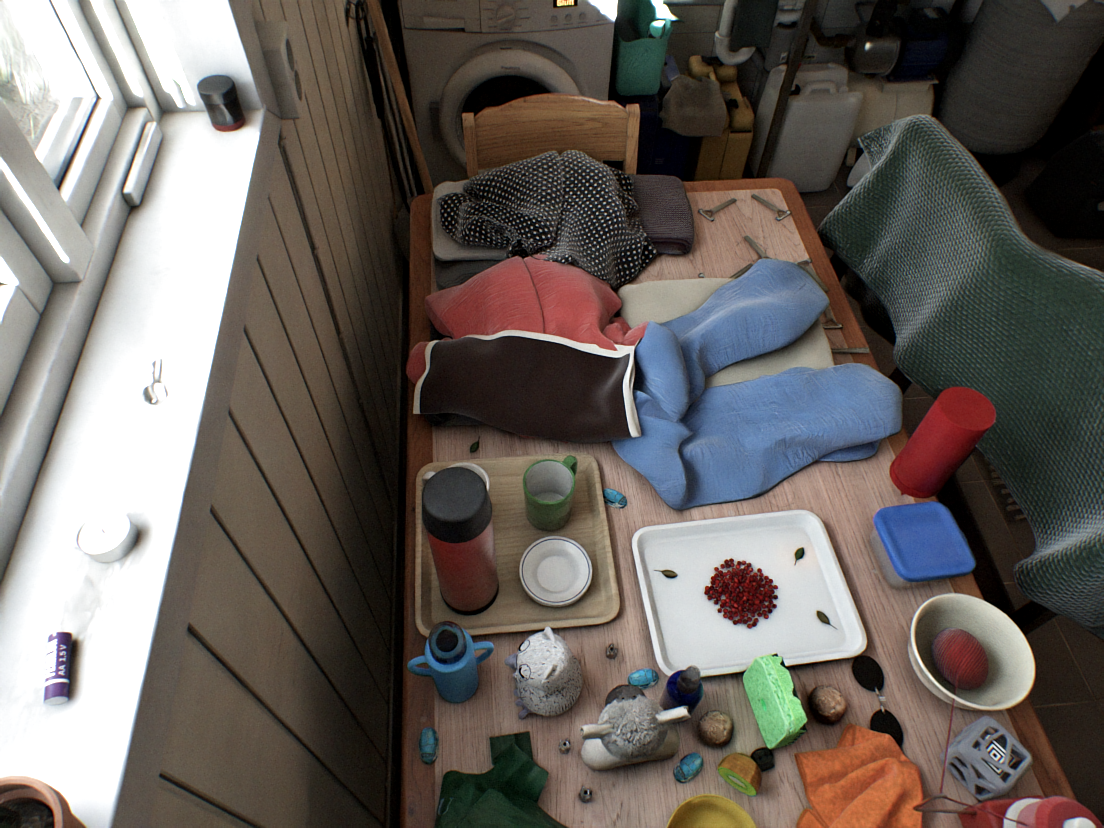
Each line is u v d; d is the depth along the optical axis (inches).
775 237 64.72
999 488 83.92
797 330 51.79
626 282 60.54
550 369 50.41
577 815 38.56
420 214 65.48
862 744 40.26
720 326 50.87
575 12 83.20
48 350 26.81
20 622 22.23
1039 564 50.27
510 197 59.37
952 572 43.99
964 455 43.75
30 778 17.67
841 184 114.85
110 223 31.21
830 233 68.04
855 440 49.29
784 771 40.00
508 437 52.03
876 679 42.74
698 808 37.98
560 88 86.54
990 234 52.91
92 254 29.72
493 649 39.17
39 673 21.39
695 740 40.79
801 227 65.58
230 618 30.05
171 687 23.20
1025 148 109.85
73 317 27.95
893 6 97.68
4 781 17.61
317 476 45.83
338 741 46.70
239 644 30.85
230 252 31.54
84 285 28.87
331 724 45.22
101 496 24.71
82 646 21.86
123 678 21.36
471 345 50.44
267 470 36.08
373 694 59.22
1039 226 110.04
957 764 39.11
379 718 61.13
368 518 62.17
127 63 33.93
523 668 37.89
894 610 45.35
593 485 49.19
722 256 63.19
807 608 45.21
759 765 39.82
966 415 42.10
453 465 46.00
